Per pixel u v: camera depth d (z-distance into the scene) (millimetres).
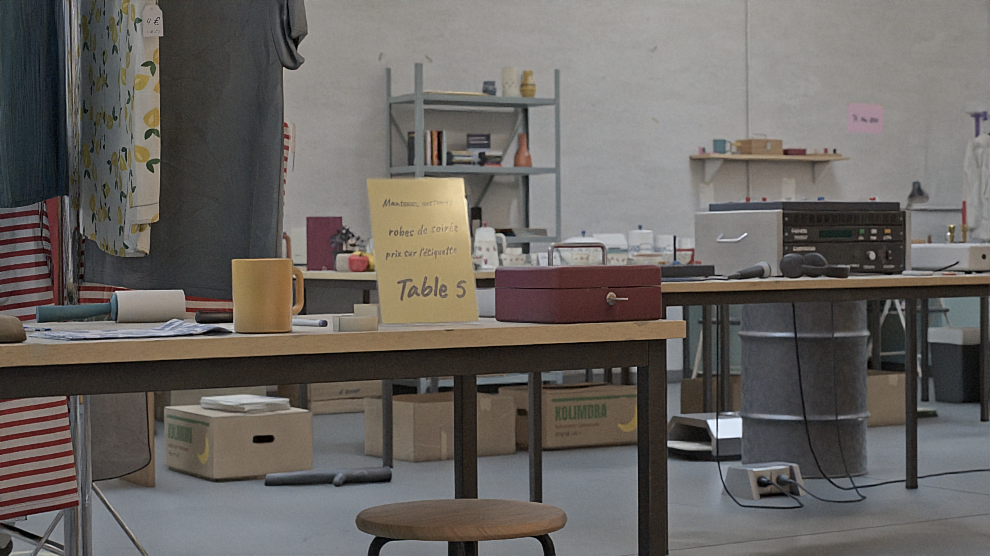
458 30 10755
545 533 2813
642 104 11425
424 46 10642
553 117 11095
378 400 7708
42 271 3482
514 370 2662
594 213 11254
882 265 5984
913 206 12557
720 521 5876
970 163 12183
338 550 5387
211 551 5390
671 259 8065
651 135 11463
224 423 6943
